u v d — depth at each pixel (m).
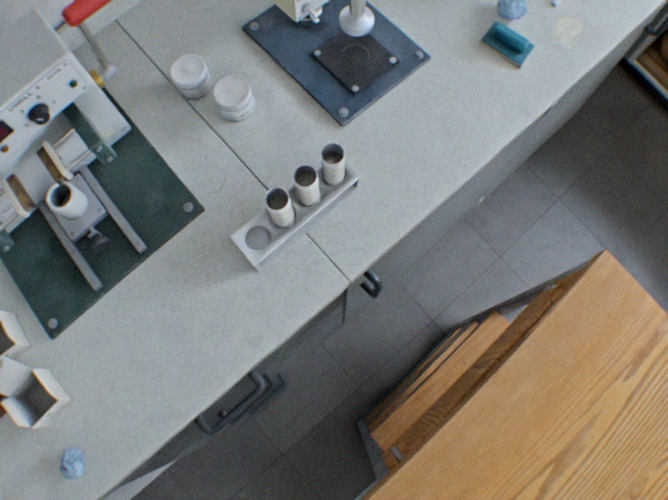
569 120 1.877
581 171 1.825
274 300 0.813
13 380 0.717
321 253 0.831
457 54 0.922
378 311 1.706
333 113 0.879
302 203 0.796
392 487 0.664
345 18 0.789
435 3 0.952
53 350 0.794
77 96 0.688
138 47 0.935
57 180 0.697
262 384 0.893
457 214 1.409
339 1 0.939
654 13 1.131
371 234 0.838
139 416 0.769
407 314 1.703
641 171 1.825
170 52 0.929
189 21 0.946
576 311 0.720
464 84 0.905
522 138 1.100
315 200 0.788
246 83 0.846
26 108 0.631
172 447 0.975
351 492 1.565
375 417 1.401
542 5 0.953
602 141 1.856
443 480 0.665
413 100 0.897
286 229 0.789
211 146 0.879
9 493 0.734
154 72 0.918
